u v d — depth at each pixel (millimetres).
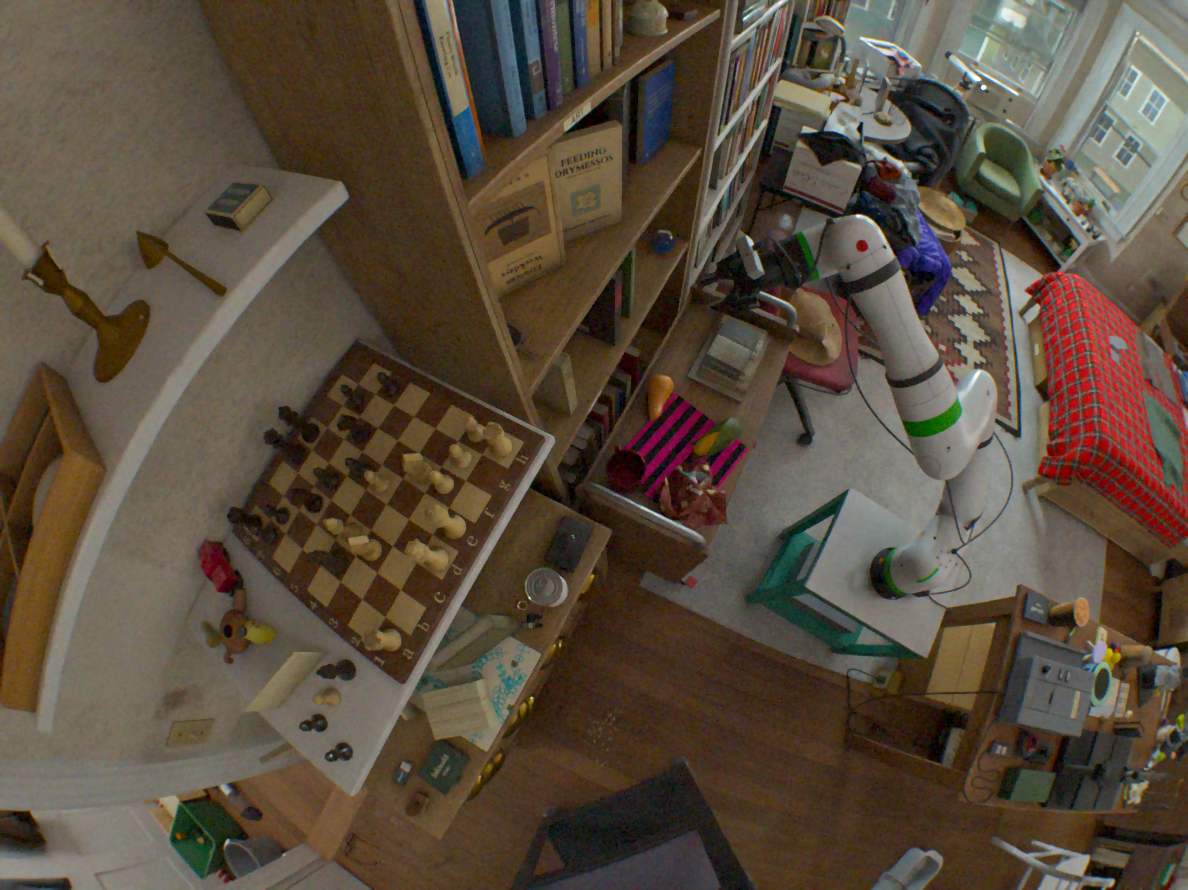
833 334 1716
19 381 180
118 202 235
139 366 232
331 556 490
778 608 1573
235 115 313
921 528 1809
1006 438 1988
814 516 1466
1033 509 1808
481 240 637
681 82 835
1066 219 2258
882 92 2005
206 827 966
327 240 498
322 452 573
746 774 1416
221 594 492
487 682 857
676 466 1097
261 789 1277
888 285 650
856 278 673
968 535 929
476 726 754
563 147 635
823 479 1924
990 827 1125
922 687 1316
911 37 2310
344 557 507
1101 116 1717
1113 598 1531
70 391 223
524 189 606
